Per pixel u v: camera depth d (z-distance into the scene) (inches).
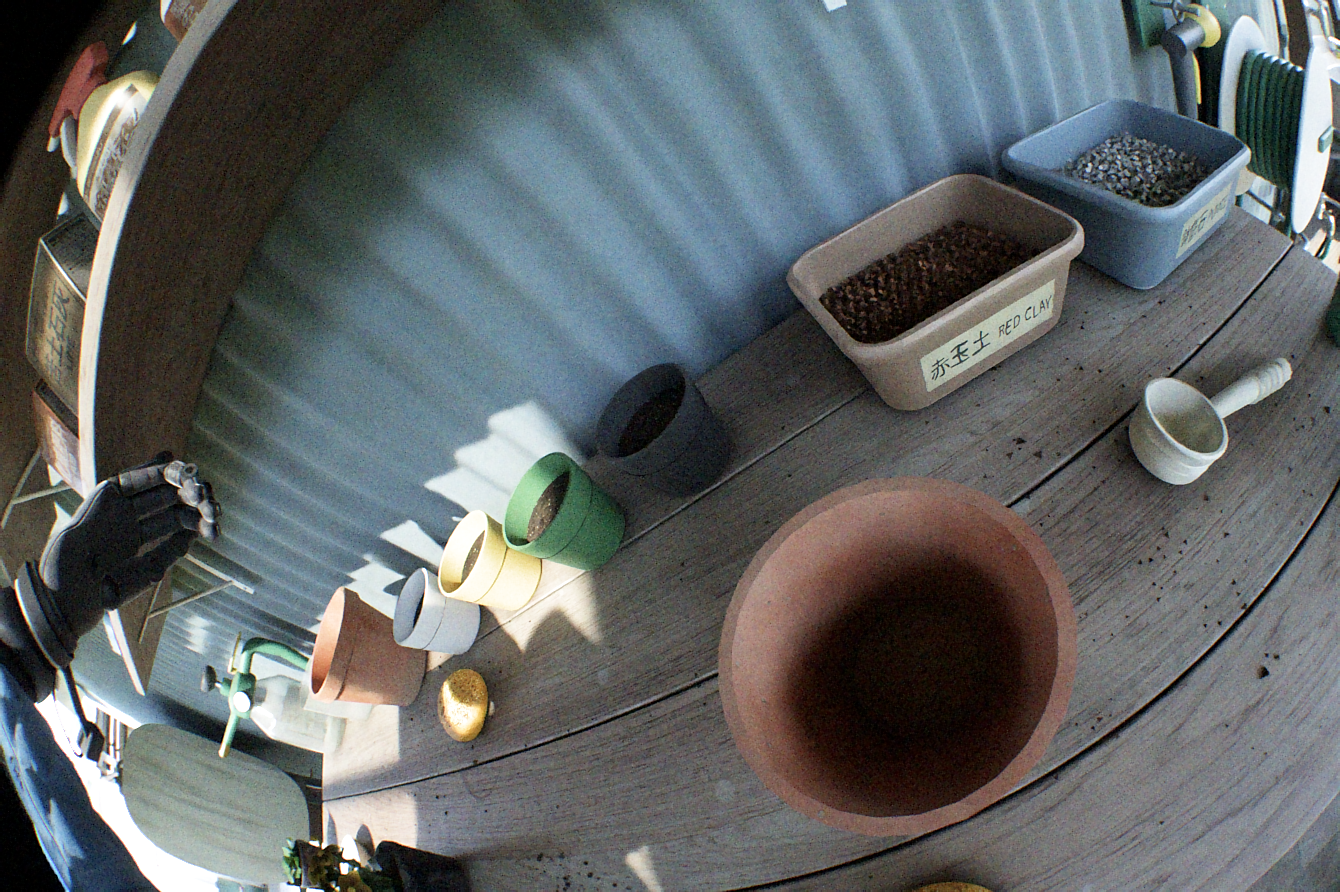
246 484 12.85
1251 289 6.55
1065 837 4.79
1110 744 5.28
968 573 6.64
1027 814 5.46
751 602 6.54
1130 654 5.88
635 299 14.45
